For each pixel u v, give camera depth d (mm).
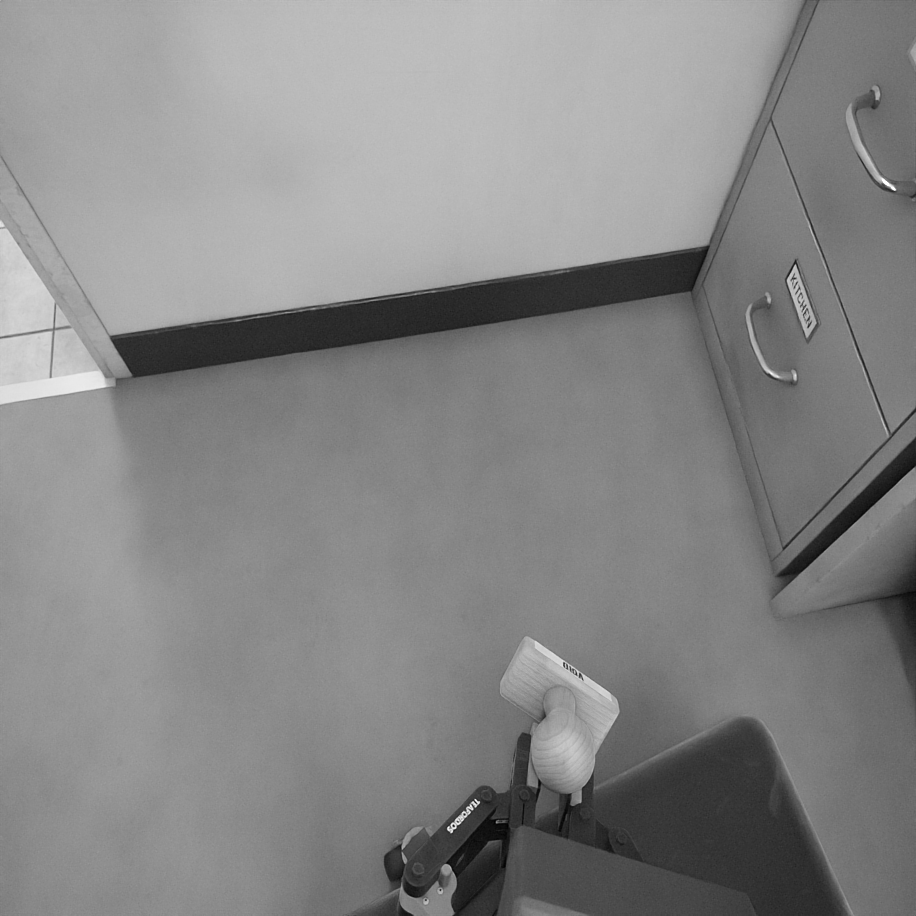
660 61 974
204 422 1264
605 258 1271
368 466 1242
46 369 1294
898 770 1086
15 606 1145
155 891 1010
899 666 1141
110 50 830
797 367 1048
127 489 1218
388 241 1145
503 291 1279
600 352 1330
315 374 1302
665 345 1338
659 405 1294
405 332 1322
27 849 1025
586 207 1165
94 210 1001
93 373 1291
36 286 1354
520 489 1233
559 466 1249
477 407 1286
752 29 958
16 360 1299
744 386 1212
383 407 1282
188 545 1186
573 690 414
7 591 1153
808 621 1163
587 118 1027
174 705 1098
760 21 951
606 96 1003
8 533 1187
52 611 1144
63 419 1260
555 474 1244
